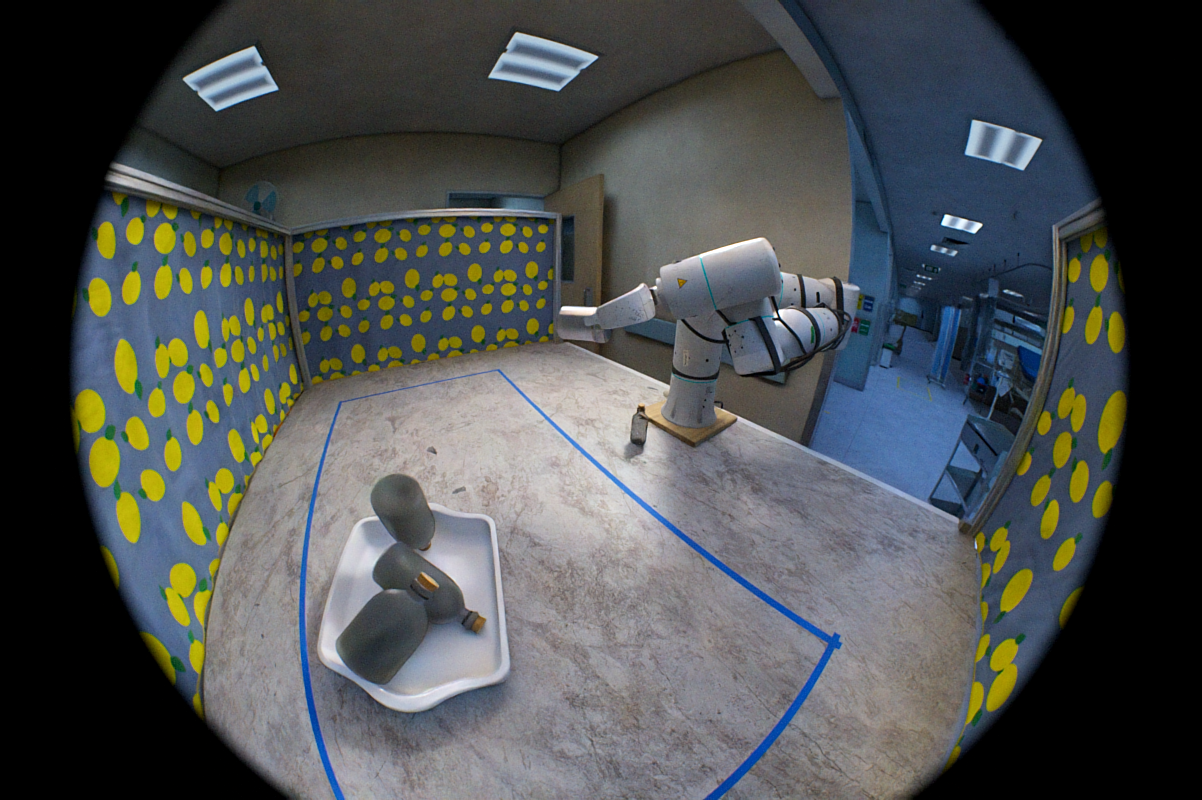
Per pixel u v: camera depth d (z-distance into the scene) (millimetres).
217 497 219
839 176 880
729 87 1129
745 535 424
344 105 1035
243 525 248
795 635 234
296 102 705
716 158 1387
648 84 1454
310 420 661
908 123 735
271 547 249
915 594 203
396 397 873
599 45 1041
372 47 627
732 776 77
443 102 1480
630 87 1515
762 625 263
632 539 434
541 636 269
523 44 980
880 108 776
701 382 718
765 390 1477
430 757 84
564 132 2347
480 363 1226
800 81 803
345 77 760
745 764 87
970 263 2375
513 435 719
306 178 1400
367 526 336
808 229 1097
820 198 997
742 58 967
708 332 675
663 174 1738
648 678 217
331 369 966
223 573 136
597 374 1141
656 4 664
